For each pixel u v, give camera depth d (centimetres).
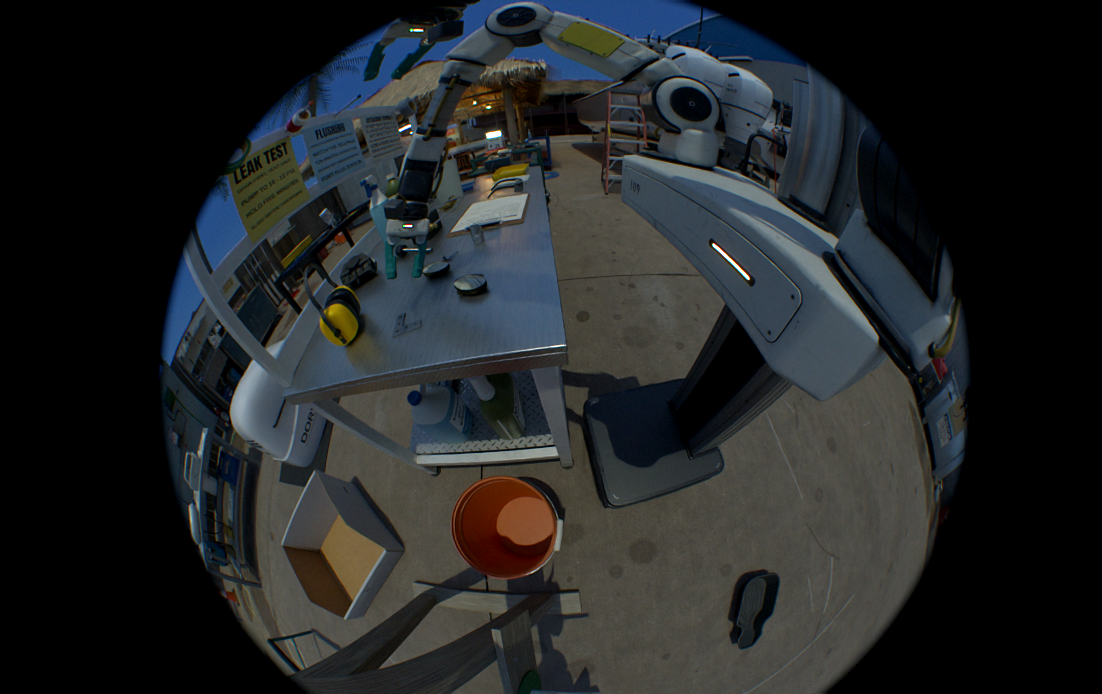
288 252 249.1
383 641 23.7
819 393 12.1
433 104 15.9
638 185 24.6
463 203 77.7
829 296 8.0
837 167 7.5
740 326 44.2
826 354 10.1
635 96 185.0
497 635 32.1
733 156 182.7
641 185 23.9
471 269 46.6
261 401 65.1
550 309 37.8
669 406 87.3
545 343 34.2
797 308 10.5
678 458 77.4
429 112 17.0
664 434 82.3
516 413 79.3
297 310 123.8
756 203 15.0
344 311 34.1
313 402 41.3
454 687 15.3
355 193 355.6
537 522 91.0
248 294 146.8
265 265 191.9
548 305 38.3
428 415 70.6
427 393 76.7
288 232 222.4
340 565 72.4
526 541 87.0
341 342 36.7
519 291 40.9
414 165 24.1
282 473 96.6
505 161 118.1
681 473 74.6
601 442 82.6
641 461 78.1
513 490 83.7
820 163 9.0
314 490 72.6
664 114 17.4
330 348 39.3
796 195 15.8
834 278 8.6
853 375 9.1
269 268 205.9
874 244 5.5
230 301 118.7
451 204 76.5
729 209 13.3
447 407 75.7
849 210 10.7
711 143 18.9
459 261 49.2
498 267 45.8
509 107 288.7
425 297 43.1
